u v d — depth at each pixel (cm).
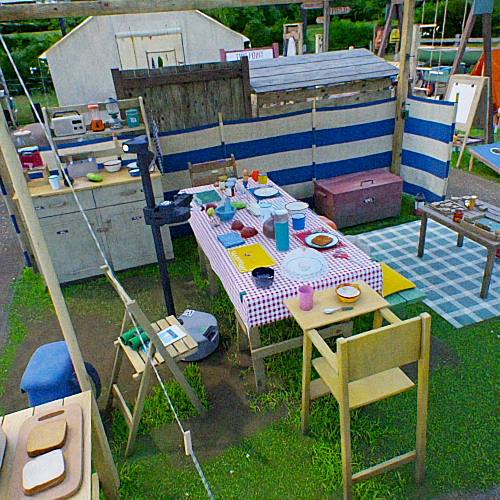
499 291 326.6
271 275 218.6
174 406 248.3
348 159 476.2
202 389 253.6
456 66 599.0
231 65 411.3
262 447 221.0
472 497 191.8
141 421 241.7
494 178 541.9
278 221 239.0
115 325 323.8
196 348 226.9
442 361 266.1
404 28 431.2
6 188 364.3
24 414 154.0
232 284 227.5
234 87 420.3
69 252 363.7
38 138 391.3
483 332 287.1
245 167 444.3
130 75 385.9
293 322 305.5
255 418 237.4
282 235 242.2
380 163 493.7
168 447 225.3
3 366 292.4
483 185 523.6
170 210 233.7
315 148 460.1
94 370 234.5
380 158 491.0
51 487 125.9
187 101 410.7
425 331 168.5
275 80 434.3
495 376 252.7
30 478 126.3
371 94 470.1
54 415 152.1
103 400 257.8
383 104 464.4
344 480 181.5
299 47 987.2
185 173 420.5
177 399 252.5
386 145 487.2
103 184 349.7
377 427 226.8
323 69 460.9
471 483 197.3
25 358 297.9
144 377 211.1
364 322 298.9
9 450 141.0
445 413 231.9
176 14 811.0
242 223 279.1
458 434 220.1
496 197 487.9
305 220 286.0
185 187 426.1
